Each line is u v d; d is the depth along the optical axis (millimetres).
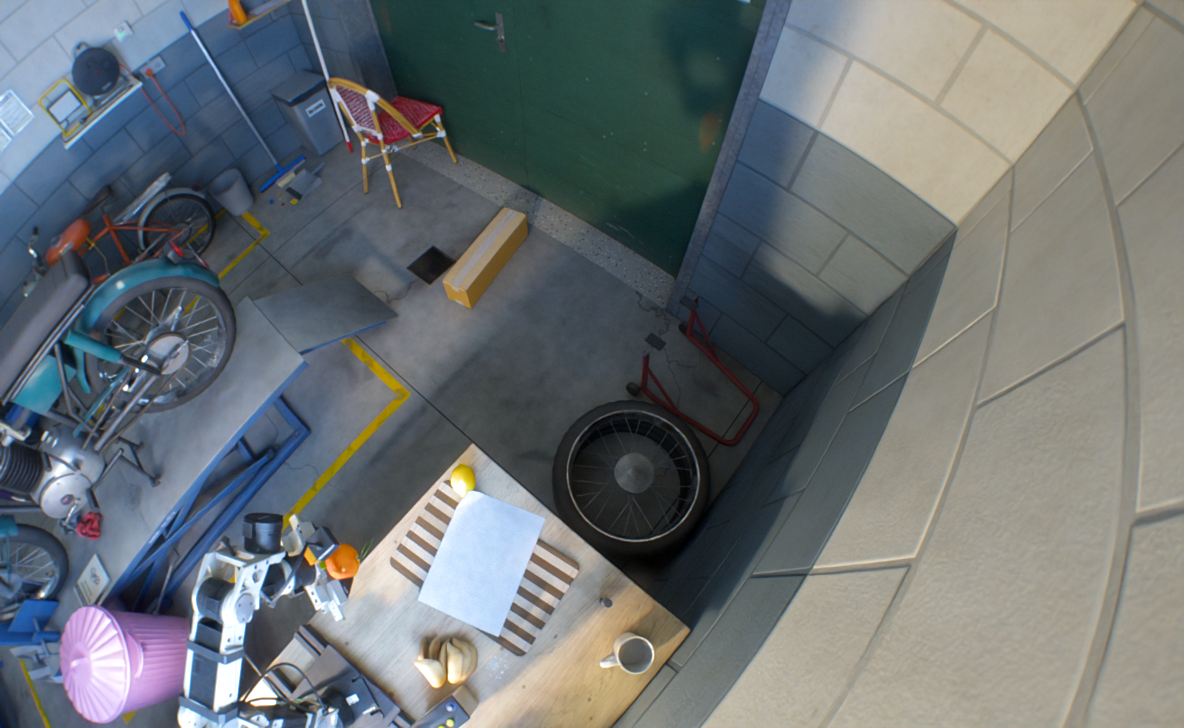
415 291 2353
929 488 457
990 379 442
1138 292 210
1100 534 181
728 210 1485
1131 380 200
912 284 1052
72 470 1143
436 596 976
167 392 1515
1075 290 318
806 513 819
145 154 2011
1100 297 269
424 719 781
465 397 2128
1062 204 398
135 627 1325
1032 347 373
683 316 2187
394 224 2541
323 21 1988
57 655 1299
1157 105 183
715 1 1015
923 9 554
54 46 1114
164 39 1603
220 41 1884
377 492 1988
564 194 2380
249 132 2521
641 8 1190
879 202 1029
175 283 1248
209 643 473
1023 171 583
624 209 2155
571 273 2350
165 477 1574
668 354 2166
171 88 1860
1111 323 243
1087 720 121
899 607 374
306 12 1824
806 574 641
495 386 2141
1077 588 181
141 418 1677
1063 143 434
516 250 2419
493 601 970
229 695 468
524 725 878
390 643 946
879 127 864
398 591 986
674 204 1896
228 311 1517
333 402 2150
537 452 2024
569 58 1574
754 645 624
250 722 507
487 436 2058
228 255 2570
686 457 1782
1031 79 482
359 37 2041
